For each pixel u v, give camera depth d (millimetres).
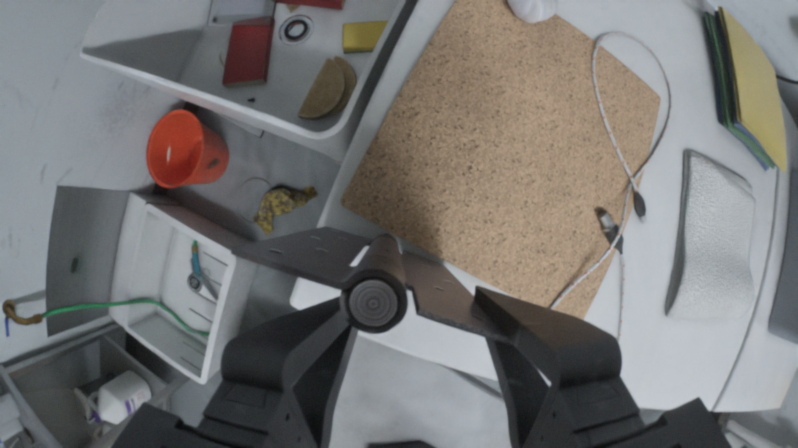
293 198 1145
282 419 61
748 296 212
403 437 417
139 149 929
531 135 245
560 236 245
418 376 418
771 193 256
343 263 123
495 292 121
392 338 246
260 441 51
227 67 607
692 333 251
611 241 236
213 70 632
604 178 246
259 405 60
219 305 946
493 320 110
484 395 419
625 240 250
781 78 221
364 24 607
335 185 247
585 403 54
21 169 415
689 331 251
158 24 482
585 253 245
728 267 227
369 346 417
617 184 246
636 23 252
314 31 636
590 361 60
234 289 1005
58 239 615
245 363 66
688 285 229
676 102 252
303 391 95
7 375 310
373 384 417
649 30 252
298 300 245
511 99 245
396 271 105
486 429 419
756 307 259
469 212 244
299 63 635
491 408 419
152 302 1070
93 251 803
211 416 54
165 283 1160
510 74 245
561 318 83
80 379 744
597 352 61
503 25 245
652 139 251
